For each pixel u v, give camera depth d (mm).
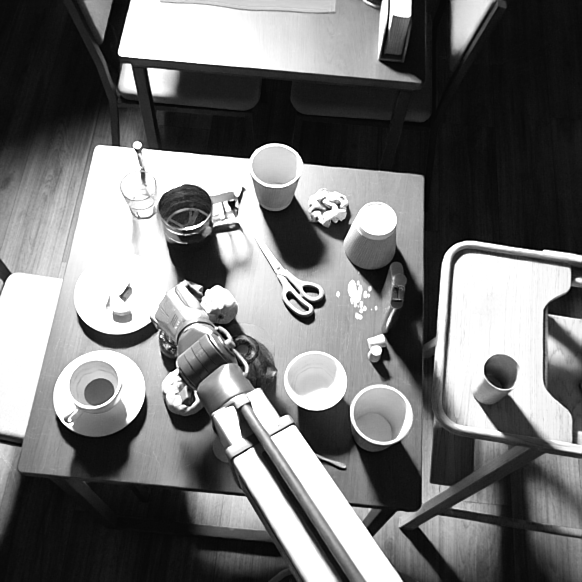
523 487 2069
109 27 2409
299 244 1517
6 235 2358
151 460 1318
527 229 2432
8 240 2350
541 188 2504
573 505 2052
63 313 1434
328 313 1453
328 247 1516
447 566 1972
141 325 1409
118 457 1318
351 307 1460
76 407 1287
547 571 1975
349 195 1572
